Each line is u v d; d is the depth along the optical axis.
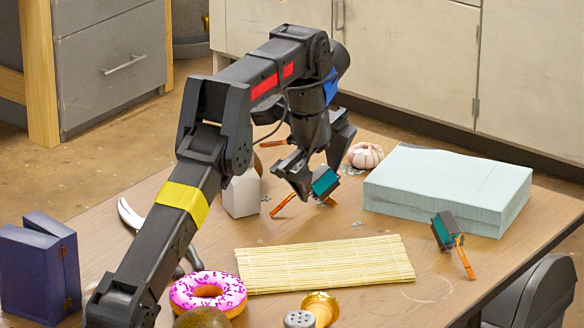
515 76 3.779
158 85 4.327
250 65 1.911
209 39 4.671
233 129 1.828
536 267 2.546
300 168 2.103
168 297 1.976
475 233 2.132
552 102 3.737
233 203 2.159
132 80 4.224
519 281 2.532
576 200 2.229
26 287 1.895
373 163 2.309
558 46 3.663
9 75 4.067
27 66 3.983
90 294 1.911
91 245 2.100
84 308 1.910
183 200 1.798
